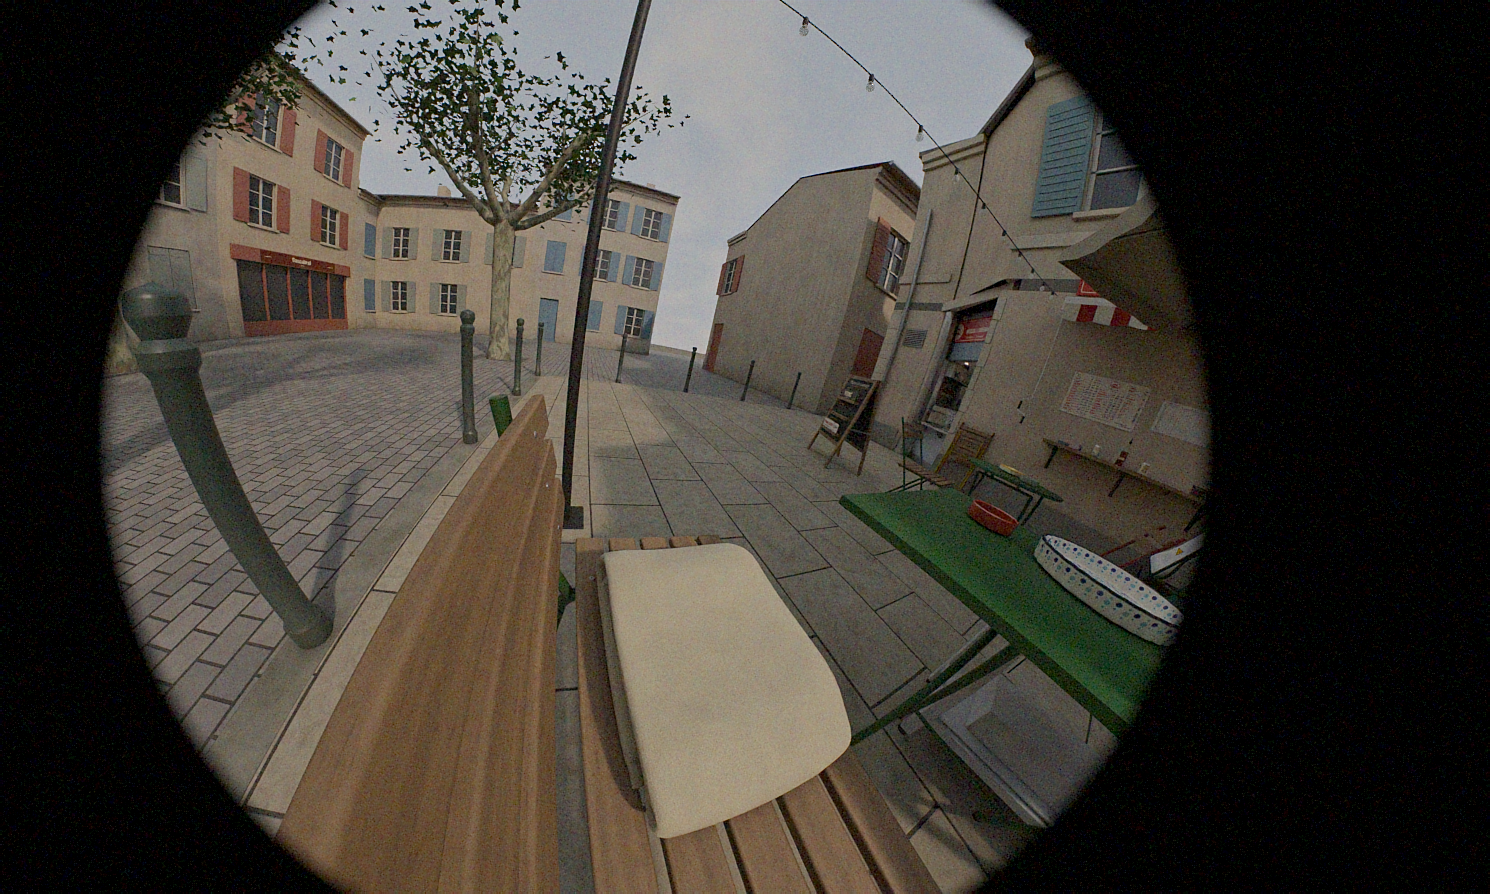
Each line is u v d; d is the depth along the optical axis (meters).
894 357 4.359
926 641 0.805
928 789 0.351
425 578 0.102
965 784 0.334
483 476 0.190
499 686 0.126
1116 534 1.073
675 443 2.551
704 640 0.327
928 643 0.795
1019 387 1.989
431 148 3.494
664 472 1.948
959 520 0.412
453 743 0.074
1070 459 1.509
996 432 2.229
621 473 1.817
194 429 0.219
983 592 0.225
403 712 0.059
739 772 0.188
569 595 0.477
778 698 0.253
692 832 0.163
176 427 0.194
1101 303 0.998
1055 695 0.475
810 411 6.515
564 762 0.428
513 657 0.157
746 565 0.448
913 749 0.452
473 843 0.055
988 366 2.307
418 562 0.110
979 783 0.325
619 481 1.714
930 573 0.278
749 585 0.417
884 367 4.573
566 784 0.387
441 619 0.097
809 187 6.164
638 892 0.113
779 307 7.762
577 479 1.637
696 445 2.599
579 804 0.356
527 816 0.099
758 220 8.722
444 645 0.093
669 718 0.226
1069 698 0.445
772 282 8.073
